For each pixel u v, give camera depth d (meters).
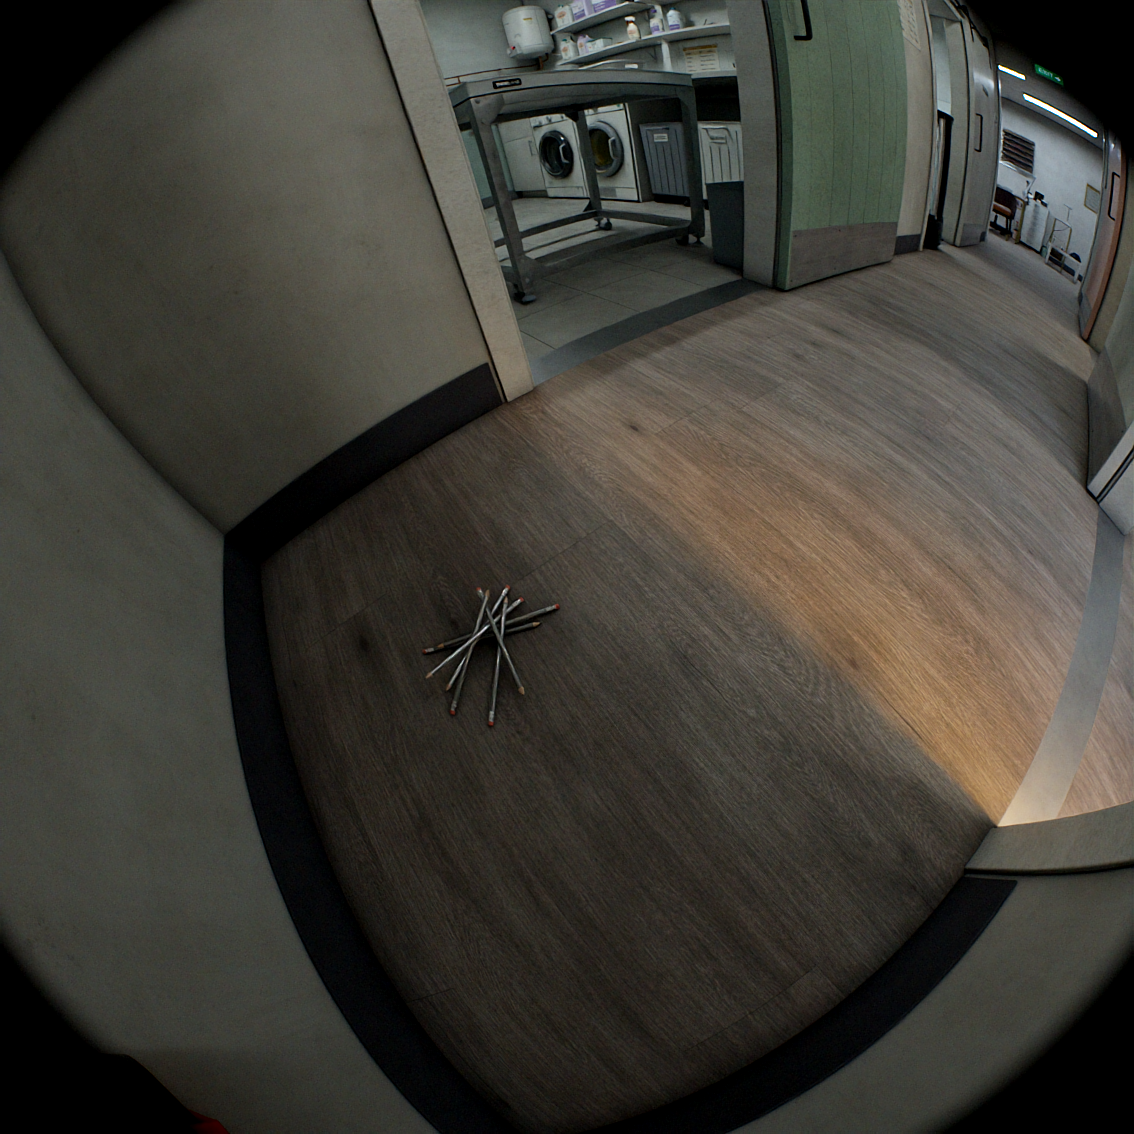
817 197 0.800
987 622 0.427
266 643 0.637
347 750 0.514
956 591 0.468
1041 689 0.340
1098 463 0.420
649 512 0.652
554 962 0.327
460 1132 0.119
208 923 0.183
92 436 0.332
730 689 0.480
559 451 0.768
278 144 0.292
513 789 0.458
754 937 0.306
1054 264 2.027
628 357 0.920
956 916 0.203
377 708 0.545
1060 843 0.136
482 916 0.370
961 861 0.269
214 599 0.548
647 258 1.349
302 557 0.750
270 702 0.547
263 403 0.580
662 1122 0.138
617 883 0.376
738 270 1.188
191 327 0.409
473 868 0.406
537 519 0.685
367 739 0.520
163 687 0.338
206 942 0.163
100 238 0.191
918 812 0.331
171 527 0.501
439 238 0.564
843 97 0.509
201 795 0.300
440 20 1.246
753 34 0.376
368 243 0.504
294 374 0.585
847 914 0.289
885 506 0.575
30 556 0.179
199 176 0.248
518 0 1.257
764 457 0.676
